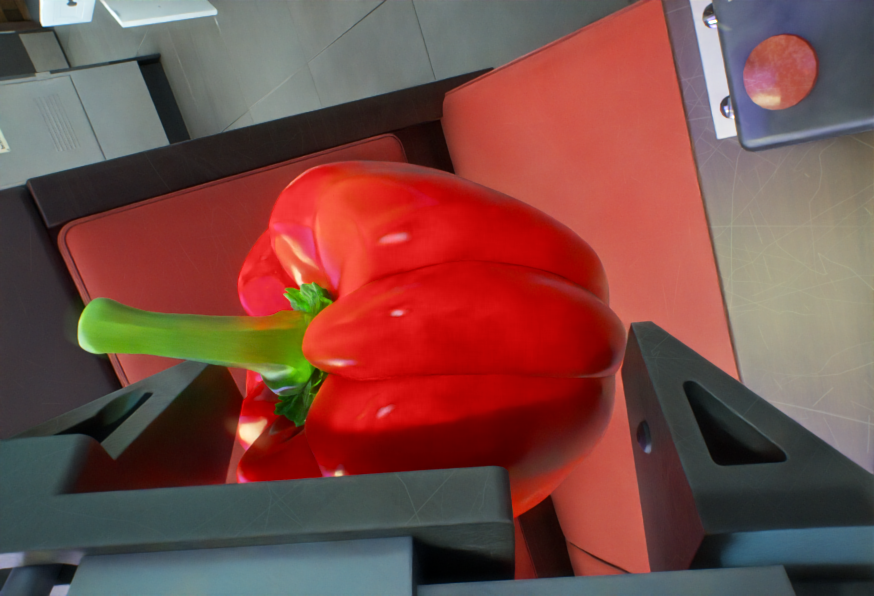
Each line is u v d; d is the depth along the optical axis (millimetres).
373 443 104
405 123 765
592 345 124
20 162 2725
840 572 104
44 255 566
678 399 110
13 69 4647
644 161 577
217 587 70
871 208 192
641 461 125
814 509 93
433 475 75
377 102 742
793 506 94
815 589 103
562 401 121
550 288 120
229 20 2263
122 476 91
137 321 105
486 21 1283
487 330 108
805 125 179
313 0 1769
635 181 594
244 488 76
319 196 126
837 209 200
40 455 82
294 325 127
